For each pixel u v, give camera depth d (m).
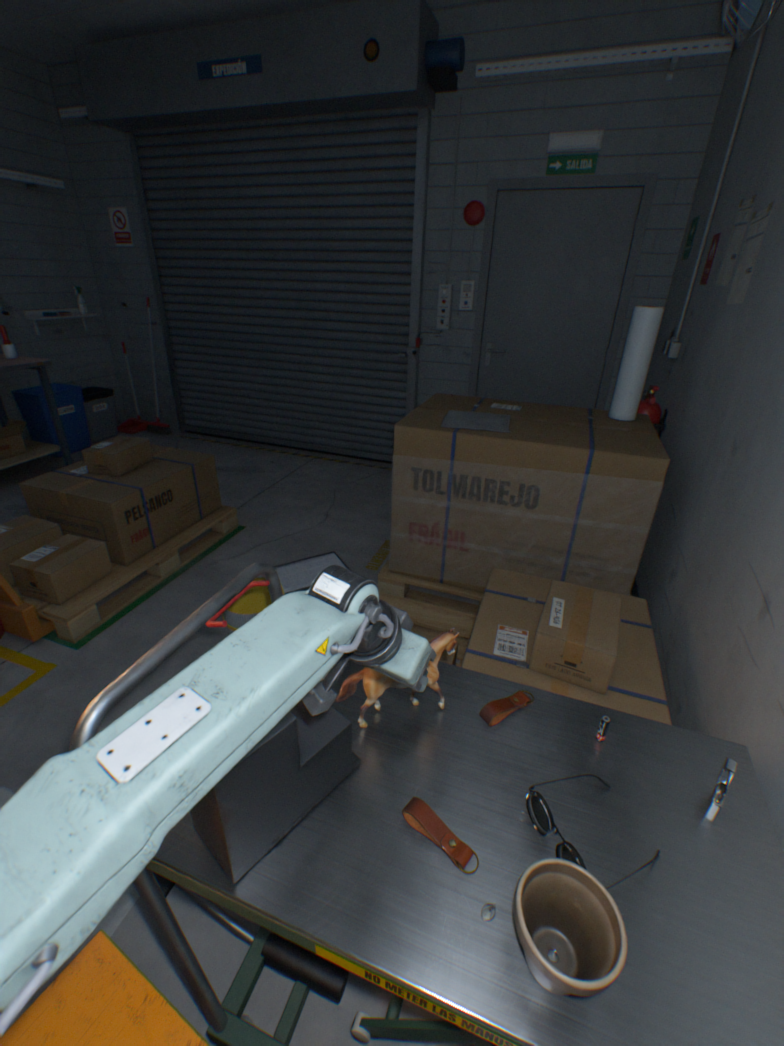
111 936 1.193
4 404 4.035
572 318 3.349
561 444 1.900
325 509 3.398
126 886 0.268
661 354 2.954
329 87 2.929
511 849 0.657
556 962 0.544
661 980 0.537
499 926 0.579
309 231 3.673
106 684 1.916
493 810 0.705
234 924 1.062
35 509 2.492
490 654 1.498
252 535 3.035
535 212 3.167
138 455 2.673
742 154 2.010
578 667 1.364
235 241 3.910
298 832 0.670
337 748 0.693
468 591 2.307
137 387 4.979
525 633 1.592
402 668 0.491
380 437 4.202
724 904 0.605
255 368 4.347
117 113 3.449
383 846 0.656
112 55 3.294
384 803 0.710
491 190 3.192
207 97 3.195
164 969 1.139
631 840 0.672
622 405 2.221
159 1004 0.619
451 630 0.839
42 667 1.986
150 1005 0.618
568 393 3.561
